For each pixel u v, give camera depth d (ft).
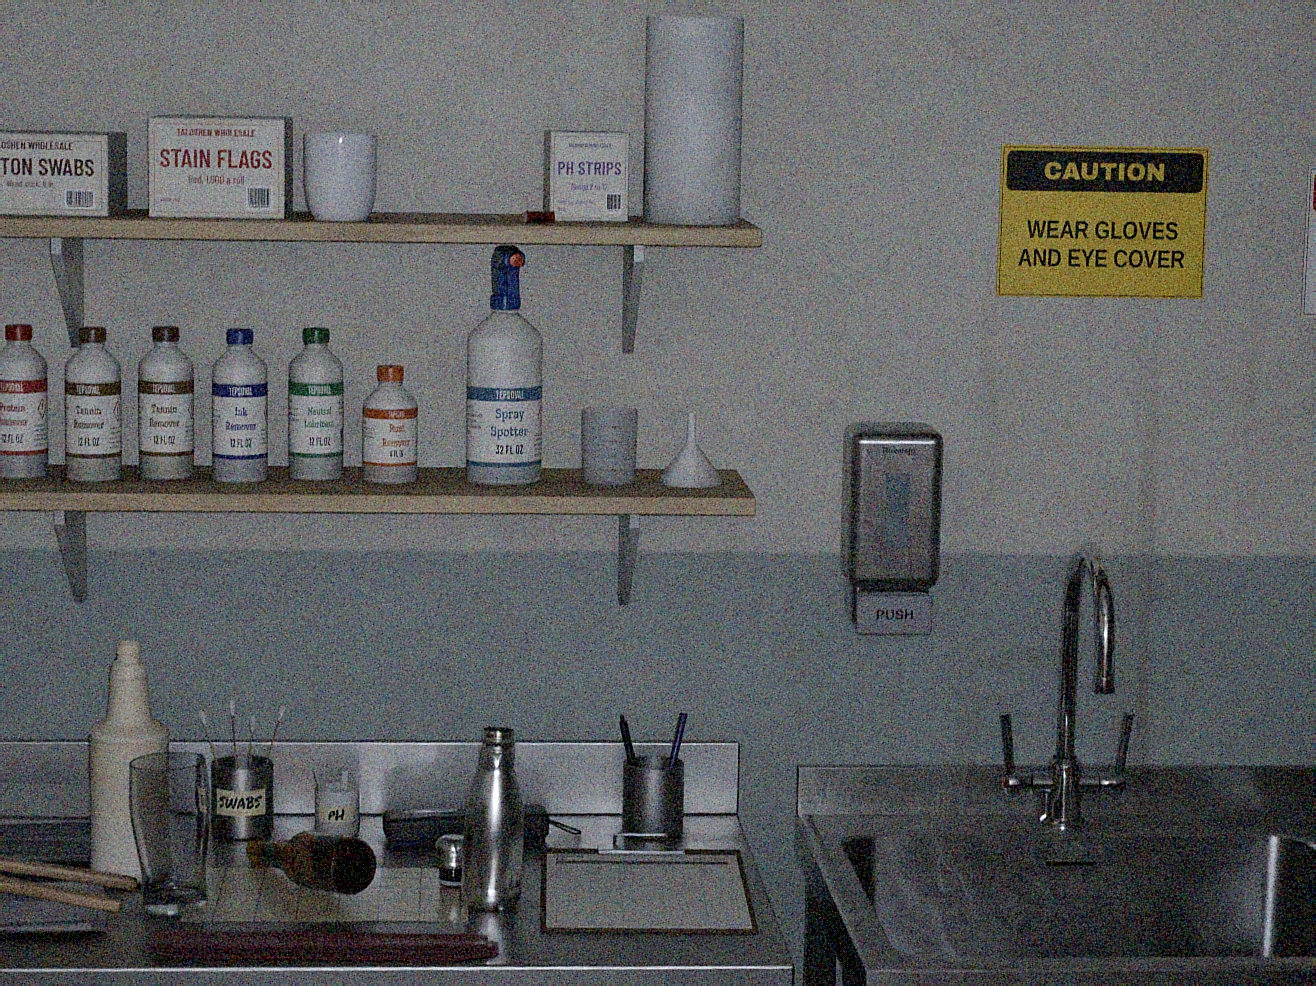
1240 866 11.627
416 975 9.755
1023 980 9.852
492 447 11.018
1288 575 11.822
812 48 11.380
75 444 10.936
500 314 11.017
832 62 11.393
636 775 11.330
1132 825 11.708
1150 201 11.544
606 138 10.925
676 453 11.579
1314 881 11.430
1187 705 11.874
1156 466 11.718
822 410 11.593
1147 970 9.878
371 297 11.407
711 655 11.710
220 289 11.363
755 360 11.546
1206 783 11.866
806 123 11.421
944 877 11.550
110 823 10.563
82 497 10.692
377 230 10.621
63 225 10.542
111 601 11.515
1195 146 11.538
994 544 11.721
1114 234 11.553
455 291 11.426
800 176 11.450
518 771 11.666
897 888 11.541
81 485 10.868
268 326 11.397
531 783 11.677
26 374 10.943
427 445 11.508
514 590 11.617
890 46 11.399
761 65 11.376
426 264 11.403
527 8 11.284
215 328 11.384
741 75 10.930
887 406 11.609
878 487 11.337
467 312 11.441
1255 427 11.722
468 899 10.393
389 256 11.389
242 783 11.205
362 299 11.406
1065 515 11.723
